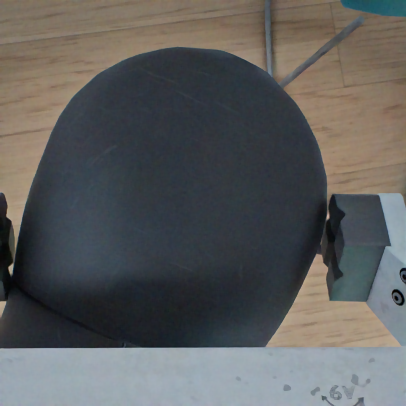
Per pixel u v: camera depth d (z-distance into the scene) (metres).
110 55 0.353
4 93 0.347
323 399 0.115
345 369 0.118
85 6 0.351
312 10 0.367
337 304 0.372
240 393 0.115
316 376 0.117
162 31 0.357
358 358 0.120
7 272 0.158
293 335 0.369
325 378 0.117
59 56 0.350
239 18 0.362
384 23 0.372
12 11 0.346
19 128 0.348
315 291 0.370
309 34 0.367
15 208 0.349
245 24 0.362
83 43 0.351
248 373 0.117
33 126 0.349
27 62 0.348
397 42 0.374
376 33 0.372
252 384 0.116
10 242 0.161
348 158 0.371
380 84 0.373
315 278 0.370
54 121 0.350
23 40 0.347
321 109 0.369
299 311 0.370
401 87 0.374
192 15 0.358
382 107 0.373
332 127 0.370
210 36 0.360
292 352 0.121
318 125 0.369
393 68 0.374
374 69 0.372
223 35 0.361
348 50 0.370
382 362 0.120
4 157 0.347
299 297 0.369
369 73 0.372
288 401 0.115
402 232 0.149
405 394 0.116
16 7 0.347
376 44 0.372
